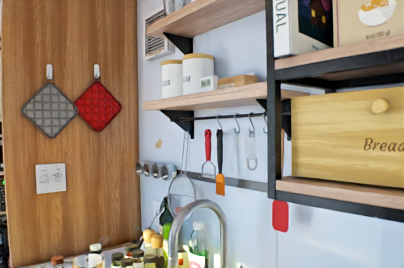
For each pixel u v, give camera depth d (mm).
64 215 1274
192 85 972
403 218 410
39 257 1210
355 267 699
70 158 1287
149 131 1410
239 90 731
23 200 1172
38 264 1194
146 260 1017
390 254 638
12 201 1147
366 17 490
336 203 488
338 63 476
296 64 537
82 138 1318
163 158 1327
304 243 807
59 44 1245
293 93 731
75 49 1287
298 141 587
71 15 1271
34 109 1179
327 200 500
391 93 455
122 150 1437
